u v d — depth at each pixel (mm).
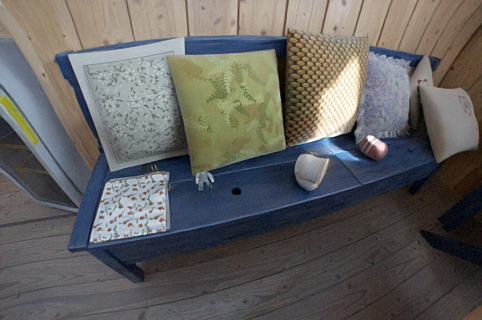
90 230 438
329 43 540
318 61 544
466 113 698
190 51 546
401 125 808
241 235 677
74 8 406
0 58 456
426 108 747
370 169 656
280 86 781
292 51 544
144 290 697
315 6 592
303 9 591
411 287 702
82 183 866
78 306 606
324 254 849
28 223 845
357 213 1027
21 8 371
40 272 675
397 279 737
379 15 662
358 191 741
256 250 863
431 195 1129
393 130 824
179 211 500
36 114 587
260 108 566
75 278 685
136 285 708
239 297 707
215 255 837
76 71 435
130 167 617
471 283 696
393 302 664
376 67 698
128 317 611
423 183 1039
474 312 122
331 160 686
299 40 522
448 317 605
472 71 899
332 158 695
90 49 451
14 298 594
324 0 585
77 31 445
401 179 841
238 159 617
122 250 529
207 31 567
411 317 612
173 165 634
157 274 753
